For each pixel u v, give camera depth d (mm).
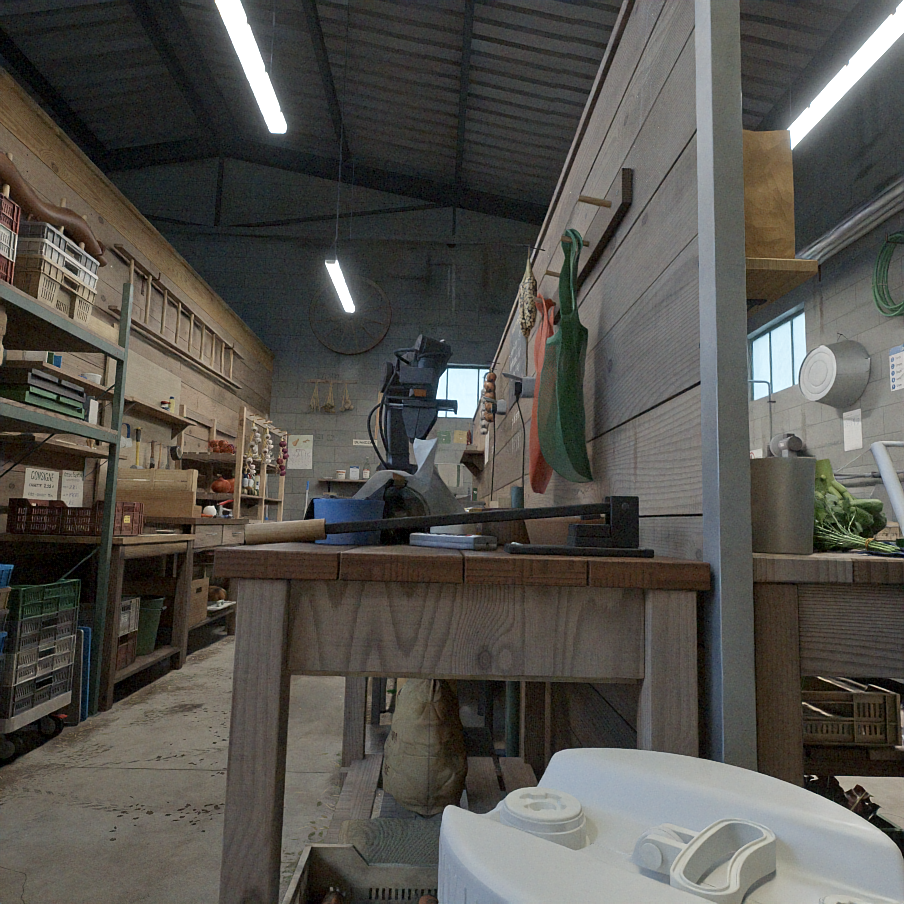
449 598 847
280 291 8461
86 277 2759
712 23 902
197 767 2363
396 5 5929
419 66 6658
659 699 819
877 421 4759
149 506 4065
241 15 2715
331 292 8473
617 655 843
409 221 8604
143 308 4673
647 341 1134
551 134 7298
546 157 7790
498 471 3793
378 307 8391
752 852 496
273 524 933
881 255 4772
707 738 838
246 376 7222
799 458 931
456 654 839
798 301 5859
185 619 3924
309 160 8507
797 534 925
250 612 820
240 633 817
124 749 2522
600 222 1416
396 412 1672
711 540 845
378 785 1825
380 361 8385
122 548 3102
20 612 2357
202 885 1608
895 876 490
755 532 957
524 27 5913
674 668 823
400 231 8586
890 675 840
